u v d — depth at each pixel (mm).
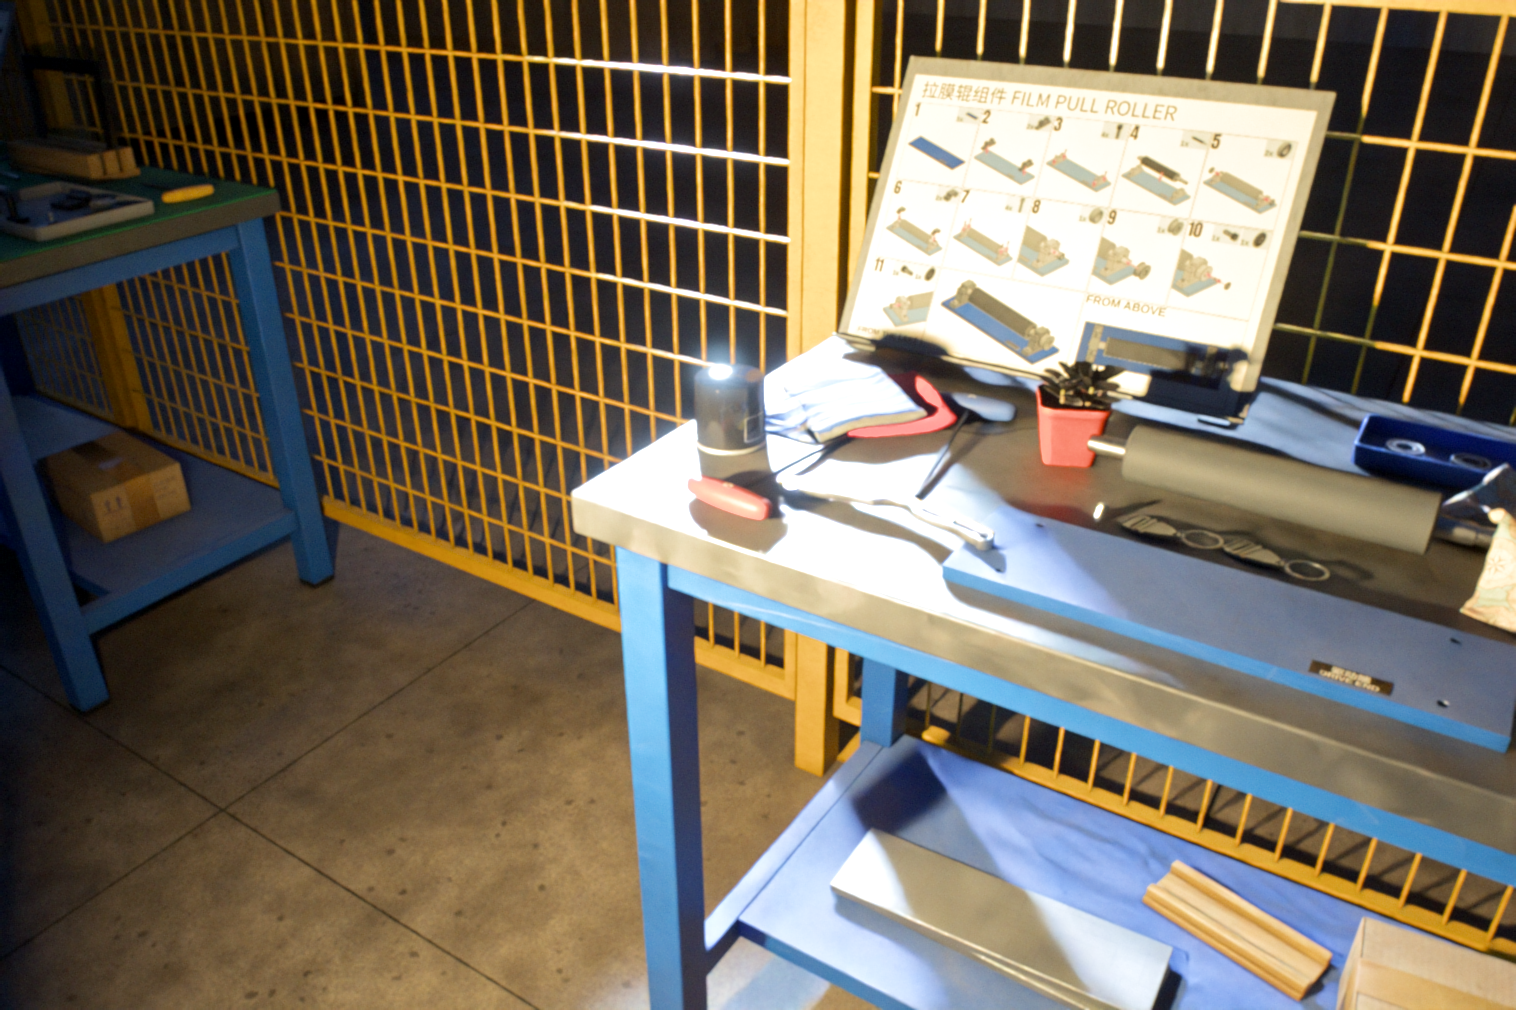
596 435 3023
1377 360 3454
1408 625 800
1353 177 5596
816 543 931
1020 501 991
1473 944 1370
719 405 1049
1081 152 1194
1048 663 807
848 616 892
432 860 1714
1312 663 762
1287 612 816
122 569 2103
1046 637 814
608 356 3521
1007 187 1231
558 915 1621
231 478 2424
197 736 1965
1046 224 1208
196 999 1495
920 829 1513
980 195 1245
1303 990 1264
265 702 2048
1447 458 1051
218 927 1601
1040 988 1280
